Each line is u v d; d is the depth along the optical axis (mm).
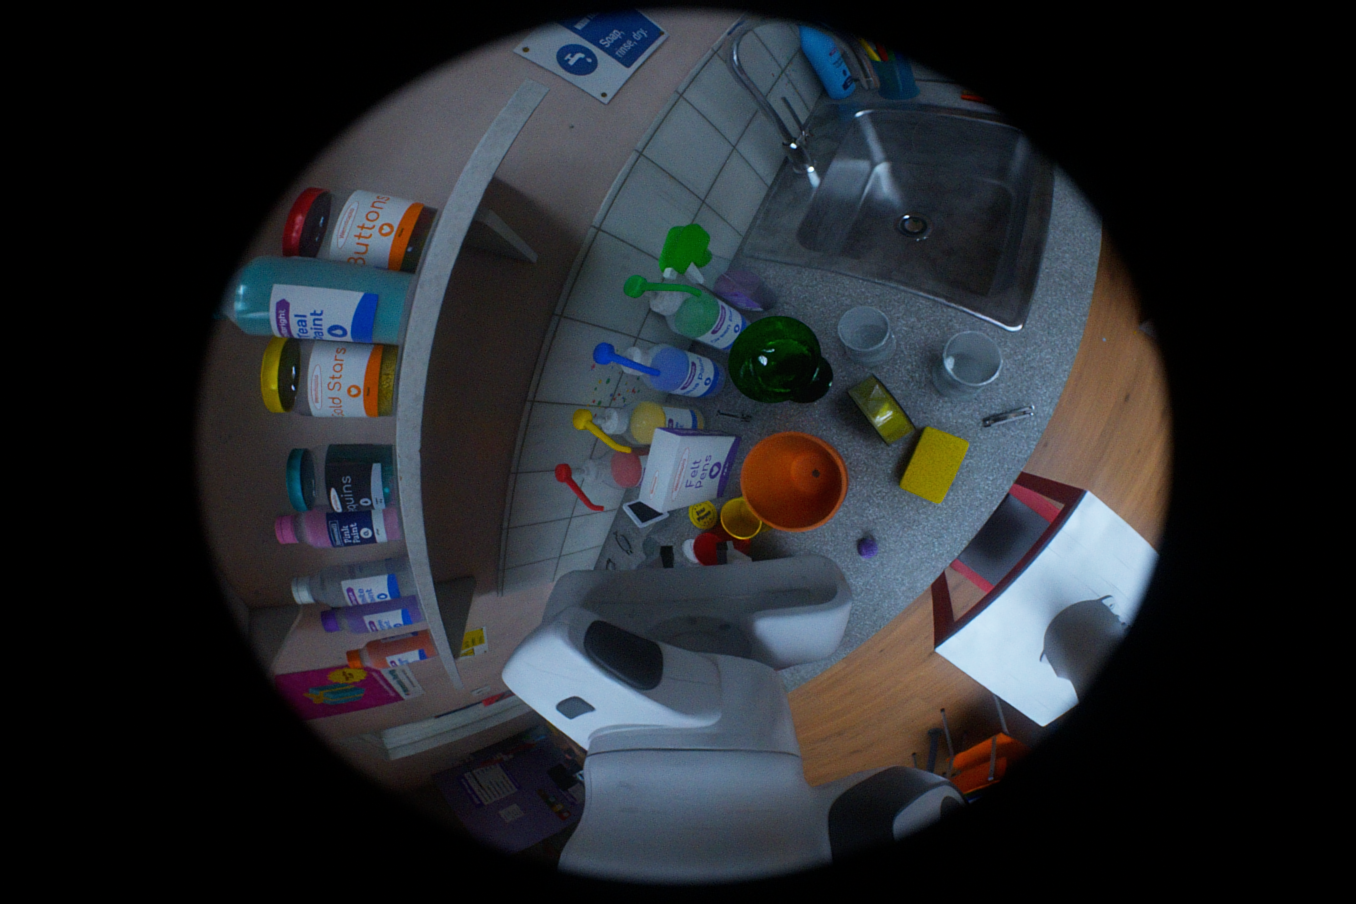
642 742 68
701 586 186
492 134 91
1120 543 186
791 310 477
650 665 89
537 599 762
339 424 253
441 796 1215
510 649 814
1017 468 272
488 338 351
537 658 84
